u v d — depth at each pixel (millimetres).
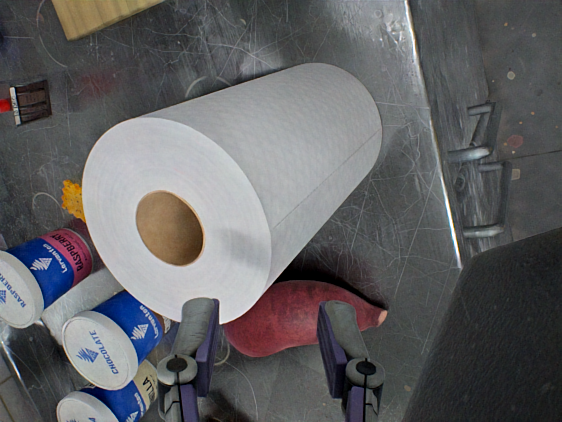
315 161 306
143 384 673
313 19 429
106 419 607
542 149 1216
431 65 552
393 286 495
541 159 1226
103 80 547
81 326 554
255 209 246
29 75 589
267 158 263
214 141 242
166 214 306
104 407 614
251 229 252
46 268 598
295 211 275
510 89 1196
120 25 511
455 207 463
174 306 297
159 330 599
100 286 683
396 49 410
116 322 553
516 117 1213
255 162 253
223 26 465
